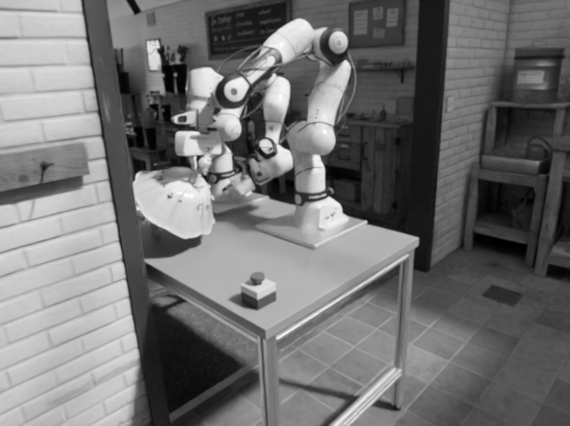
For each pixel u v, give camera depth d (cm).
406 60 379.3
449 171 288.4
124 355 136.8
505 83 326.7
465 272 290.2
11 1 96.3
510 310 243.0
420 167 275.0
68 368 123.7
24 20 99.0
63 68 107.6
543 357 202.7
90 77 112.4
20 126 103.0
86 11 107.4
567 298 252.5
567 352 205.3
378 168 373.3
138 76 722.1
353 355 211.1
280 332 108.0
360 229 162.7
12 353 111.7
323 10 427.8
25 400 116.4
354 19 404.1
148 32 667.1
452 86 267.0
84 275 122.2
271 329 103.7
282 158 176.0
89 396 130.4
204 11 558.8
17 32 98.6
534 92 285.1
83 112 113.3
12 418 114.6
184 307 261.8
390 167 364.4
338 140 396.5
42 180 105.9
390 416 172.7
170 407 182.2
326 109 148.8
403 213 381.7
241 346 221.8
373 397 154.6
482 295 260.5
